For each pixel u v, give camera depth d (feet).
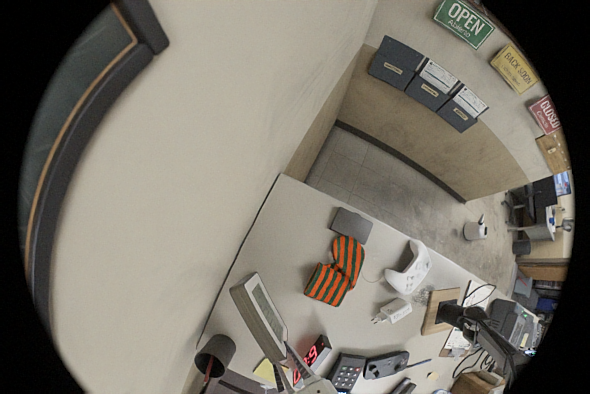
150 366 0.479
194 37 0.208
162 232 0.428
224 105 0.440
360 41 1.895
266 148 0.953
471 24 0.746
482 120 2.063
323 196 1.469
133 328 0.358
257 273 1.314
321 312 1.290
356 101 3.822
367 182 4.813
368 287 1.335
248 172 0.881
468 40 1.002
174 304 0.628
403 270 1.366
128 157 0.234
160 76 0.207
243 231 1.293
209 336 1.207
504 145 2.020
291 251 1.379
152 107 0.232
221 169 0.617
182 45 0.200
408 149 4.376
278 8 0.322
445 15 0.904
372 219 1.444
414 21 1.348
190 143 0.396
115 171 0.216
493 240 4.600
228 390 2.311
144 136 0.250
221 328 1.231
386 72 2.519
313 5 0.435
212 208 0.685
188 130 0.364
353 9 0.816
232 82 0.408
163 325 0.564
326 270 1.273
